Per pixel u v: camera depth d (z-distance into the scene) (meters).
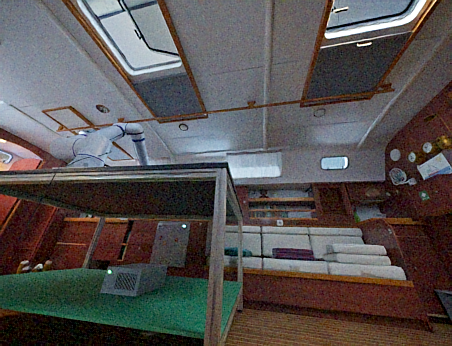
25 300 0.807
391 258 1.670
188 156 2.879
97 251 2.519
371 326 1.365
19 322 1.111
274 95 1.756
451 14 1.124
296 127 2.141
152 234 2.398
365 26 1.250
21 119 2.322
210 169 0.815
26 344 0.882
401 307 1.395
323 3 1.108
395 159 2.158
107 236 2.596
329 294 1.524
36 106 2.087
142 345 0.930
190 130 2.315
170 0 1.132
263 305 1.613
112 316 0.682
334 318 1.473
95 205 1.759
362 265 1.592
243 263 1.794
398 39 1.239
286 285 1.618
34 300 0.813
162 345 0.940
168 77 1.606
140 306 0.812
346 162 2.465
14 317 1.177
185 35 1.315
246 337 1.079
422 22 1.130
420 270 1.673
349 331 1.250
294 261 1.715
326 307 1.489
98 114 2.151
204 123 2.180
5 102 2.058
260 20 1.206
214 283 0.609
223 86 1.697
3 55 1.531
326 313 1.497
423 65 1.399
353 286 1.515
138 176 0.869
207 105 1.922
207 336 0.538
